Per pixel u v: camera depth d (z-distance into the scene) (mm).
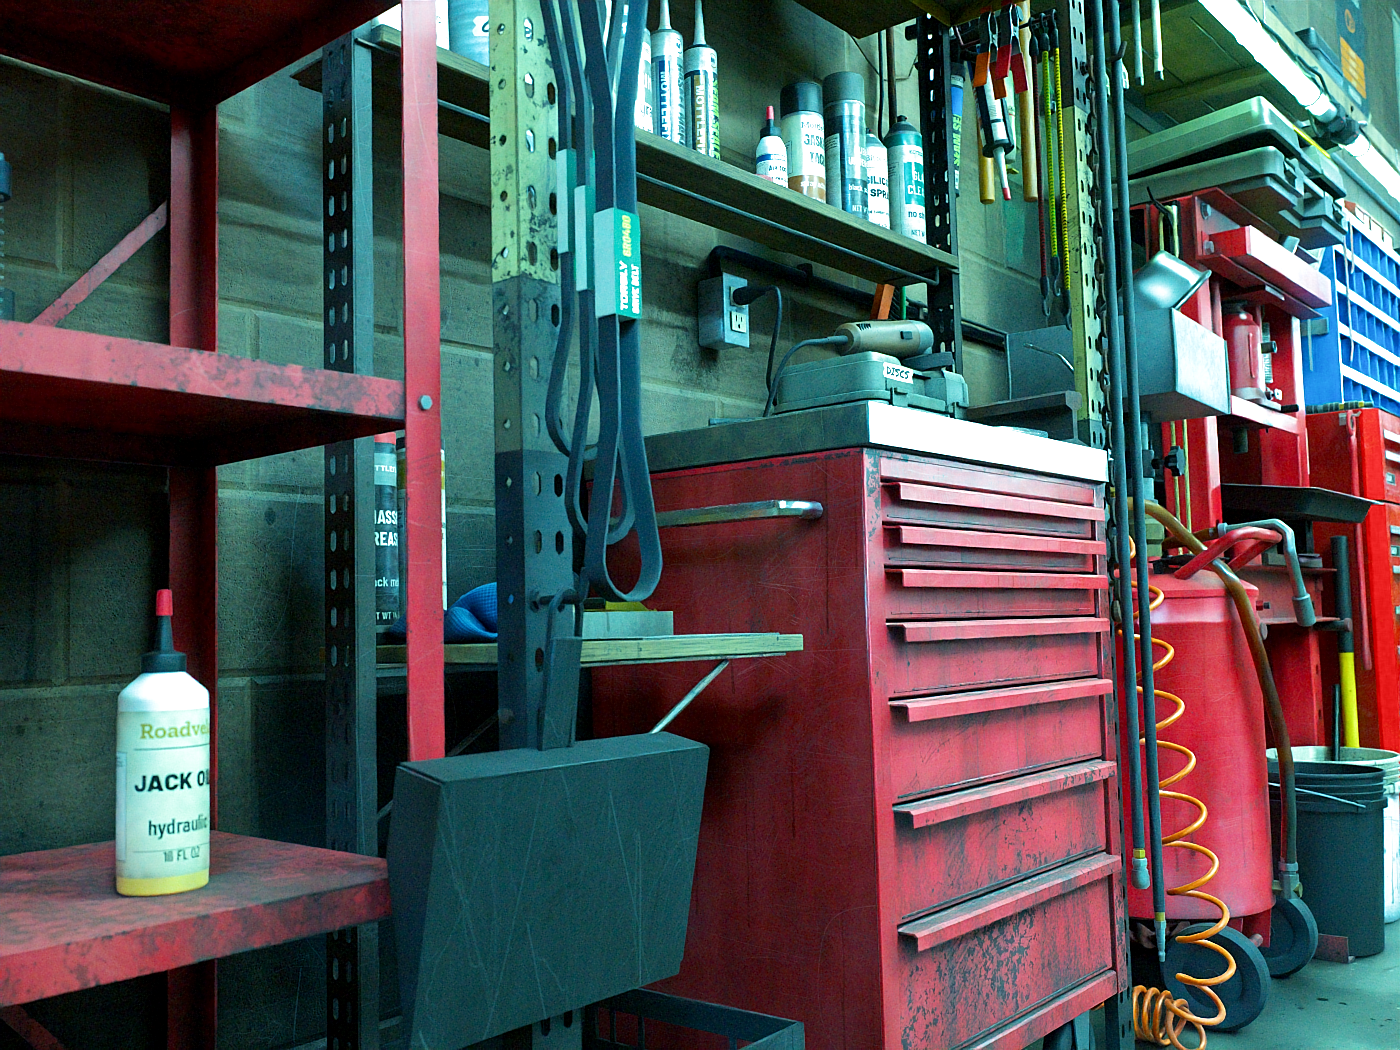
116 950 846
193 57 1290
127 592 1288
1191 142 2810
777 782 1529
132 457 1274
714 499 1610
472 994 986
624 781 1085
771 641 1361
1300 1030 2166
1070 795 1833
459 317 1638
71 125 1278
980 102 2300
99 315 1285
